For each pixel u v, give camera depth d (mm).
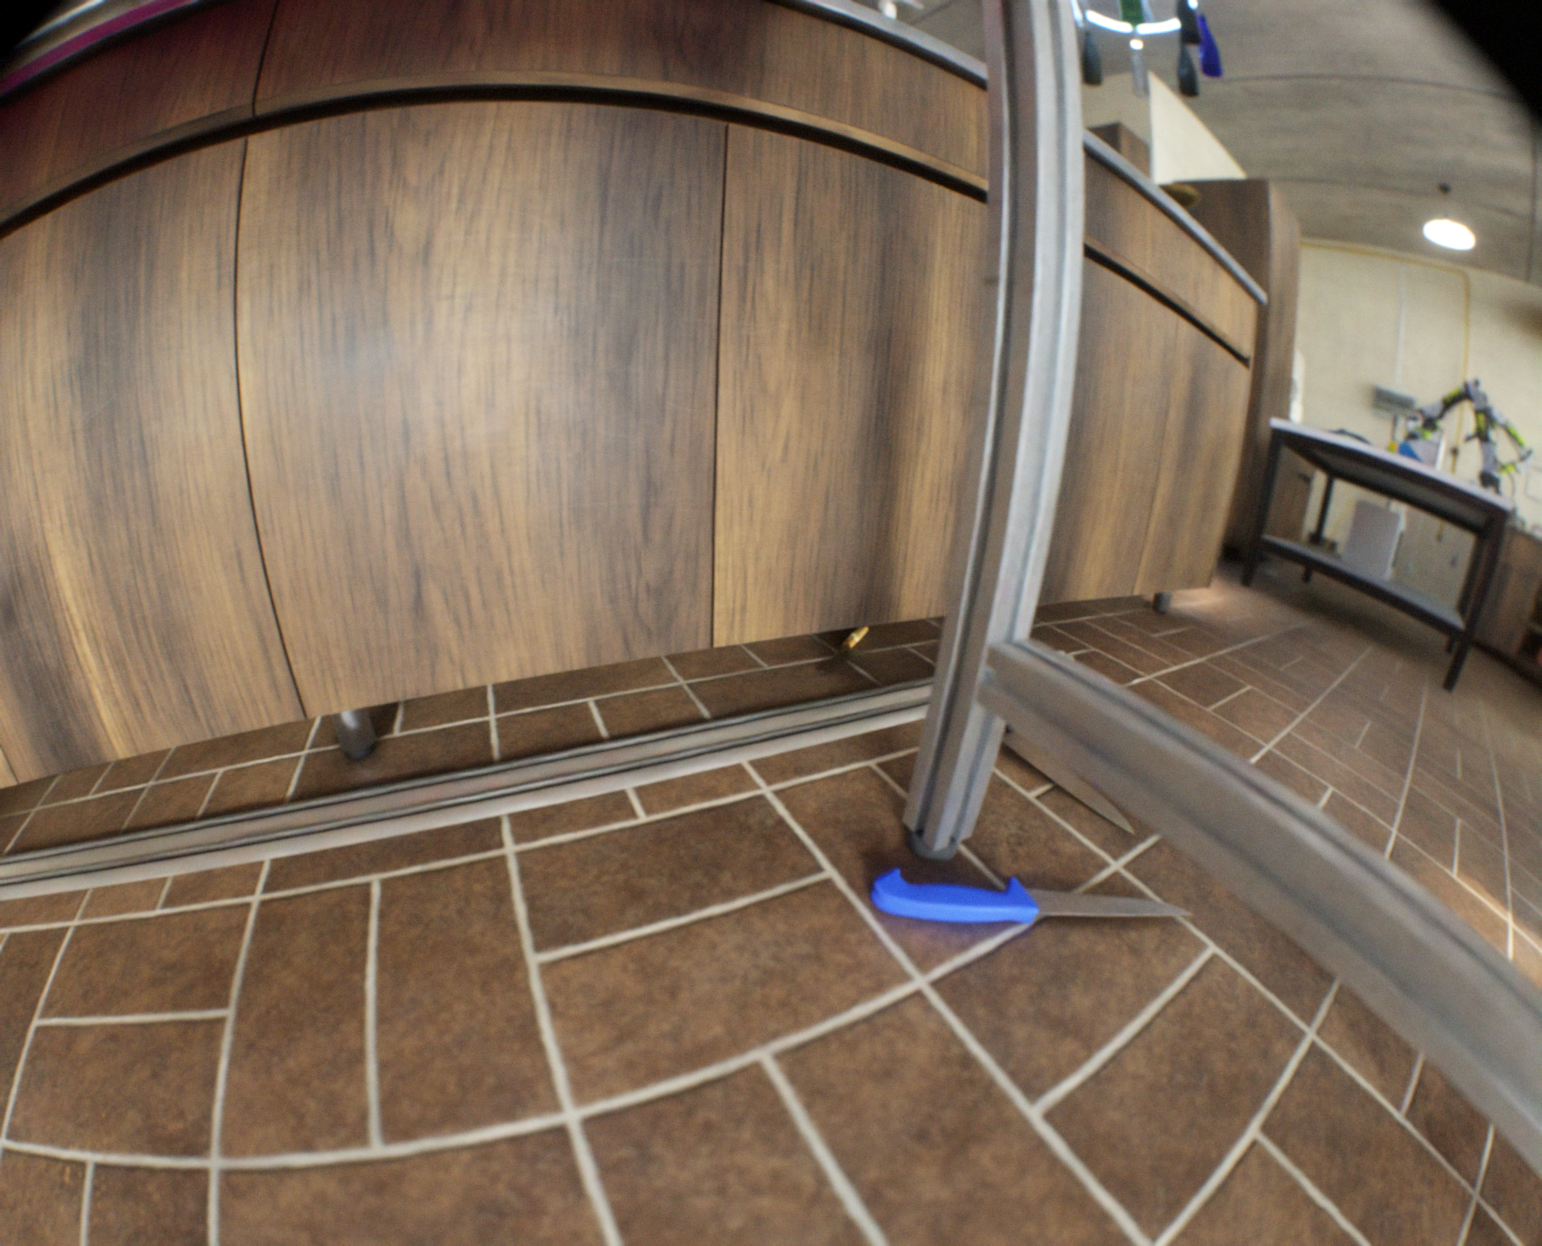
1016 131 239
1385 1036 253
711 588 636
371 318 362
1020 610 397
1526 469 759
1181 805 276
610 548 565
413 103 287
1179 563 1078
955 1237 223
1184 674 937
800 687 815
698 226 438
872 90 403
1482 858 397
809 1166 271
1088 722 324
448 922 419
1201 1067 292
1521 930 262
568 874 482
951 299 577
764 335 521
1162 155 1600
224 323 294
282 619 442
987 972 398
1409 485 1286
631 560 581
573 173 367
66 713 338
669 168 395
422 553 483
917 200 496
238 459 359
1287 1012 312
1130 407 790
